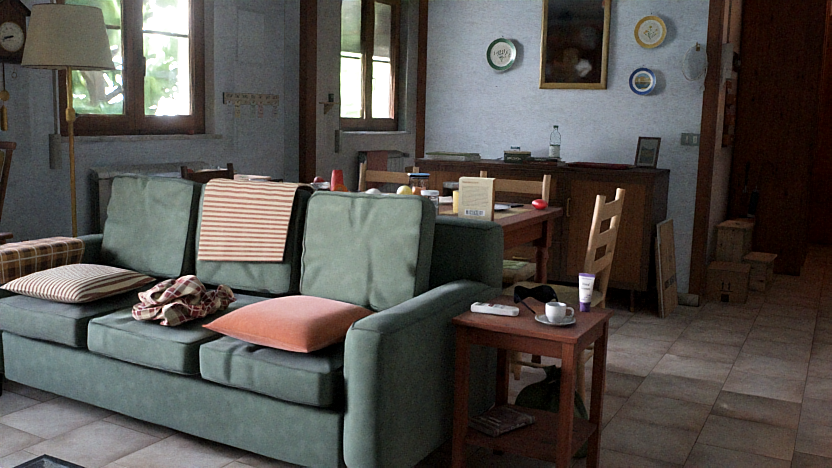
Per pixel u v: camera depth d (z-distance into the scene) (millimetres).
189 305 2622
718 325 4572
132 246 3280
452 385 2499
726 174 6093
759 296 5363
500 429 2447
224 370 2406
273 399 2400
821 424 3082
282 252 2909
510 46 5393
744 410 3224
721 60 5108
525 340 2293
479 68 5536
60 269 3014
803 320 4729
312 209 2884
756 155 6146
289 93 6337
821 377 3664
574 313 2471
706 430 3007
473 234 2732
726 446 2860
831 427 3052
